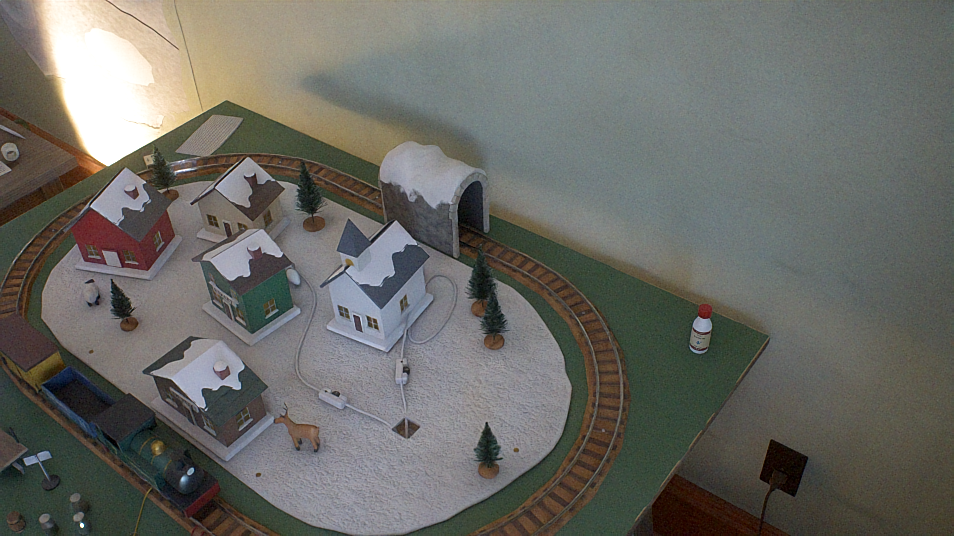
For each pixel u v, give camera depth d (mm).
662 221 1475
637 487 1208
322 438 1286
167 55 2180
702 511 1785
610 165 1481
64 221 1710
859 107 1156
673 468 1228
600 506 1187
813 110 1200
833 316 1360
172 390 1278
